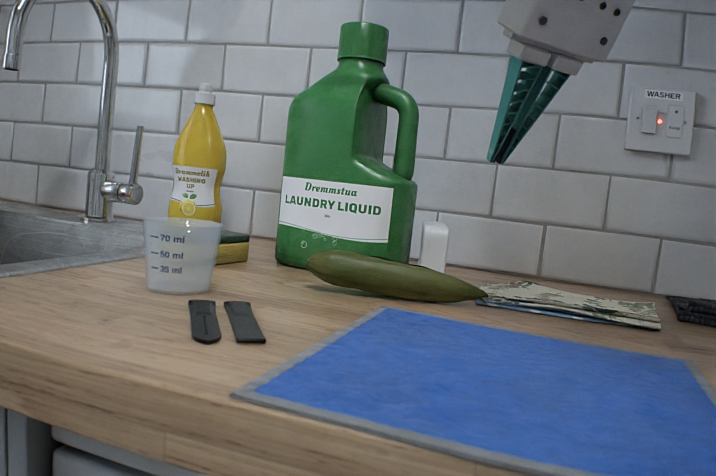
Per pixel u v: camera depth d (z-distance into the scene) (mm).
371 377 314
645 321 536
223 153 846
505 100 455
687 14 738
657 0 748
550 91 461
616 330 517
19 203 1077
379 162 681
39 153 1069
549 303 564
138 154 880
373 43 646
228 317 418
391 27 859
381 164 675
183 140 838
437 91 843
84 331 347
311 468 257
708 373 396
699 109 740
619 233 781
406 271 540
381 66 662
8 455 367
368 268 538
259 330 383
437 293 543
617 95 772
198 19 955
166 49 976
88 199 890
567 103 791
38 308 384
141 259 620
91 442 364
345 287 550
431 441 242
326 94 648
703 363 424
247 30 929
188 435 275
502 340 427
